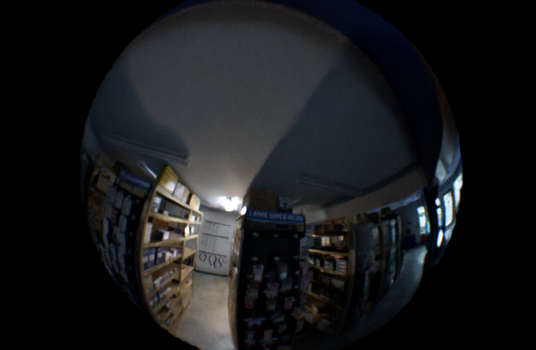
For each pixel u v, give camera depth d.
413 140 0.449
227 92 0.449
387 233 1.460
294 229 1.038
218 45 0.241
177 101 0.449
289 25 0.176
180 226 3.185
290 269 0.720
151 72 0.229
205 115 0.563
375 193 1.209
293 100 0.478
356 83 0.330
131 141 0.645
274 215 0.936
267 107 0.525
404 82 0.119
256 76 0.383
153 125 0.570
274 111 0.544
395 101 0.306
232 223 4.060
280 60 0.316
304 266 0.640
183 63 0.271
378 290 0.726
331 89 0.394
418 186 0.575
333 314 0.600
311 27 0.169
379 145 0.623
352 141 0.652
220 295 1.643
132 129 0.542
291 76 0.374
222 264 3.106
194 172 1.265
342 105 0.451
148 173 1.327
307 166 0.978
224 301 1.423
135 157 1.009
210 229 3.623
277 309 0.481
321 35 0.191
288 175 1.150
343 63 0.271
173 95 0.409
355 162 0.851
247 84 0.417
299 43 0.242
